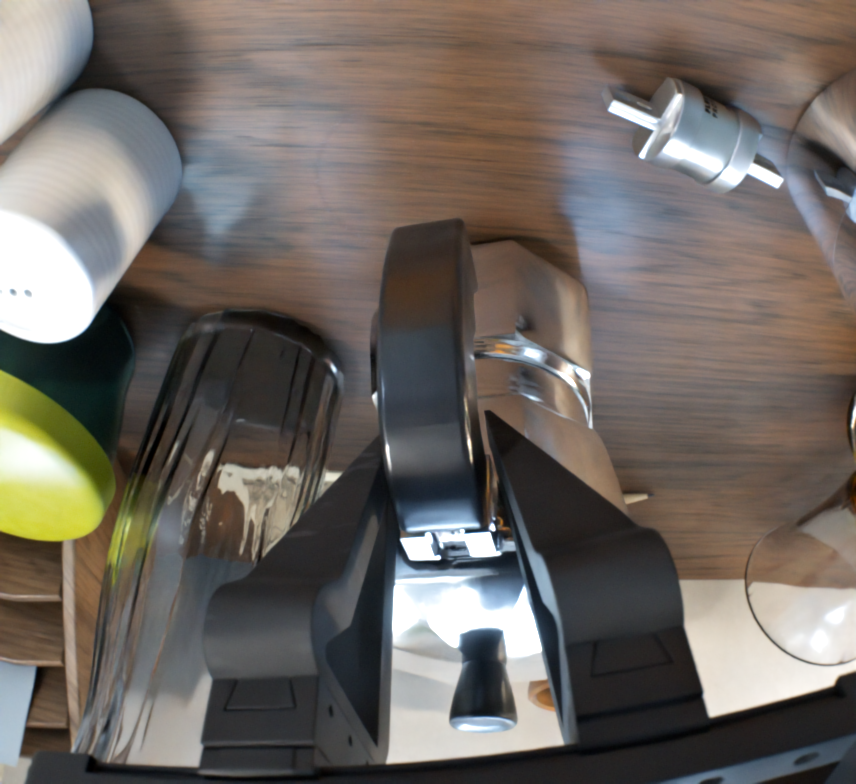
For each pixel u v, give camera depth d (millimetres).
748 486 368
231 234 259
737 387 308
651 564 99
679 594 97
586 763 84
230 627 104
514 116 217
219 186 242
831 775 86
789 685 422
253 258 267
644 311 277
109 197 192
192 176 239
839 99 187
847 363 291
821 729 79
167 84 211
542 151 226
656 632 98
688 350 292
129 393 334
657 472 360
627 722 87
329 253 264
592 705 90
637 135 207
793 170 213
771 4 178
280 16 194
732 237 246
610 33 193
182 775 94
